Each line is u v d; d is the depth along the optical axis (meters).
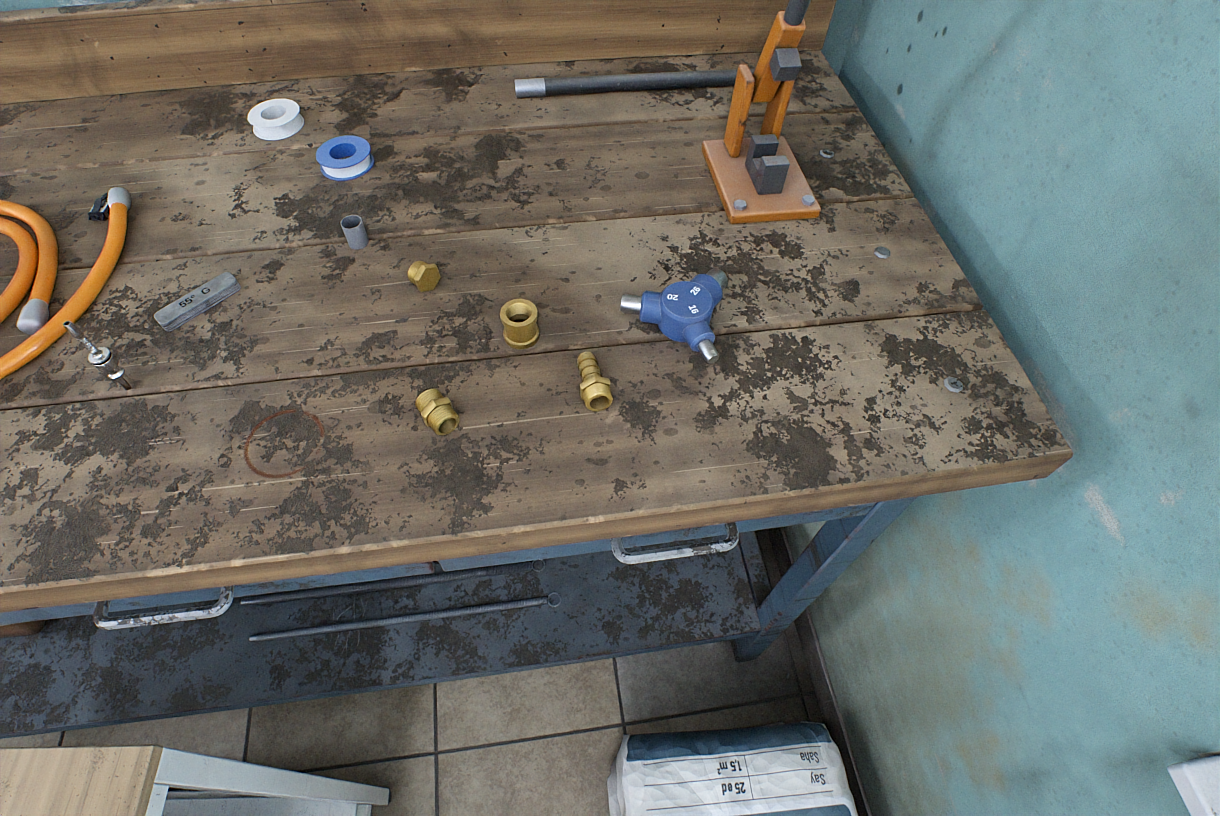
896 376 0.514
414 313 0.538
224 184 0.625
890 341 0.535
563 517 0.440
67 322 0.429
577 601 1.038
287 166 0.642
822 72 0.767
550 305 0.546
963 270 0.659
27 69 0.670
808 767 0.895
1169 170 0.430
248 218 0.598
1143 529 0.482
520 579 1.055
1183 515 0.448
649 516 0.448
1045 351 0.561
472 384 0.499
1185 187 0.421
